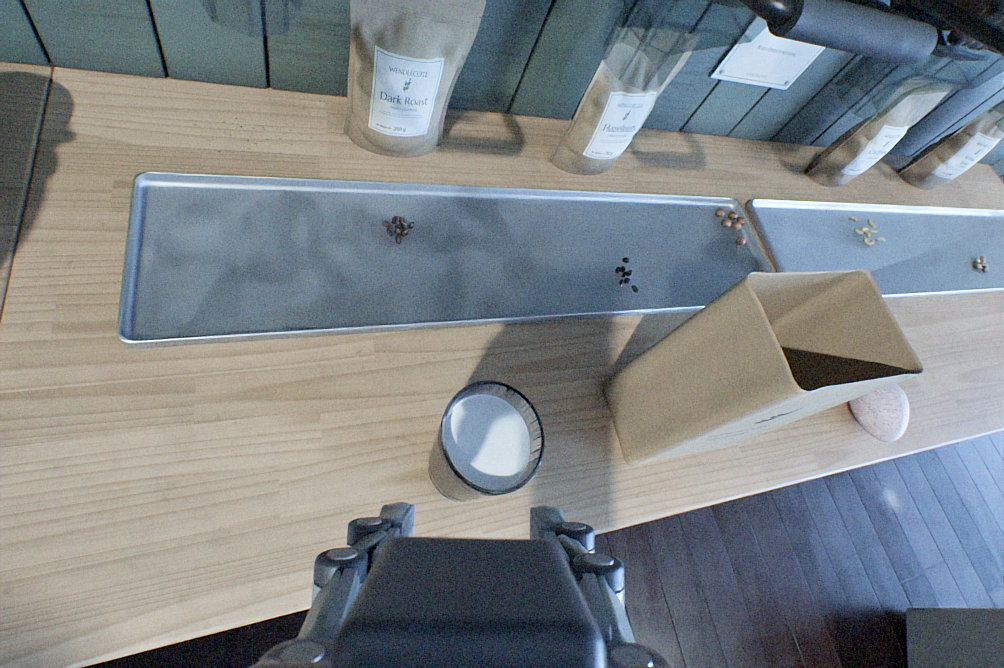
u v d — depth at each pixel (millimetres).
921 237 910
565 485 487
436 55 513
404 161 604
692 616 1391
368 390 467
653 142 783
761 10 217
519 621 60
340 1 515
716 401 402
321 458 428
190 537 375
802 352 480
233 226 493
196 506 384
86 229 450
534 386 525
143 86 534
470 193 607
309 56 560
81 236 446
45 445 371
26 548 343
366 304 502
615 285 620
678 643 1346
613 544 1410
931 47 245
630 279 633
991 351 824
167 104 534
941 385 743
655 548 1444
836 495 1741
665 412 459
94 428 386
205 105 549
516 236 604
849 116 878
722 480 548
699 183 774
